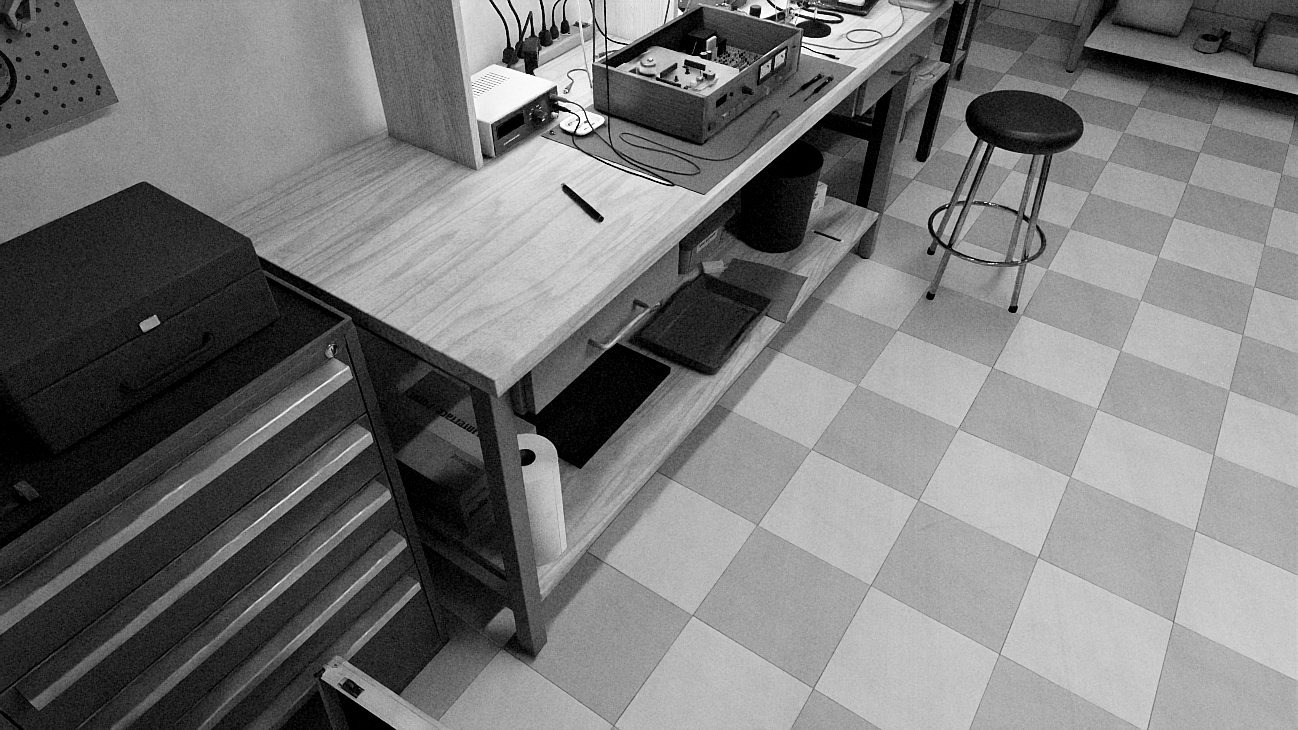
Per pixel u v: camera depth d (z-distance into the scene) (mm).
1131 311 2733
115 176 1316
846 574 1989
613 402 2118
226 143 1450
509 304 1295
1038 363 2543
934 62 3145
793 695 1770
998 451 2280
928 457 2261
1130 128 3672
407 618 1669
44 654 1013
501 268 1363
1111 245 3009
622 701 1757
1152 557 2035
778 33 1874
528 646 1797
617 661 1822
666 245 1453
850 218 2755
